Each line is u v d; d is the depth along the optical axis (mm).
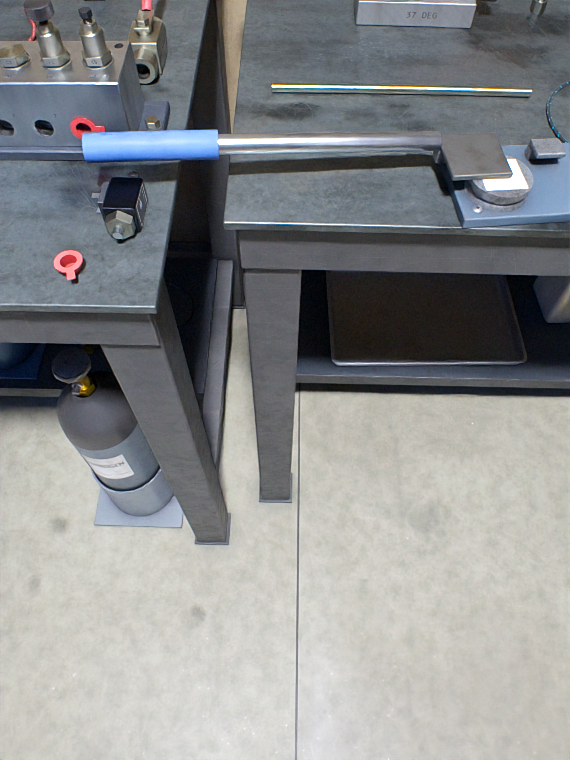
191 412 763
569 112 626
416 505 1323
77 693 1126
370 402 1456
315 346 1294
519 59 676
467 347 1291
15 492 1332
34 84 513
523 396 1467
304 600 1218
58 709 1111
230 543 1278
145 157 515
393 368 1267
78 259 499
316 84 630
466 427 1423
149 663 1155
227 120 1104
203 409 1220
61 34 697
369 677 1145
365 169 575
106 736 1089
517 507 1322
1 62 529
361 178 569
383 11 693
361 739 1090
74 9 726
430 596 1223
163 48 653
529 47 689
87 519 1302
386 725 1102
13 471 1357
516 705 1119
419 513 1314
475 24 713
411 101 632
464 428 1421
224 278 1398
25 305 490
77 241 525
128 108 547
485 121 616
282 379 831
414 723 1104
